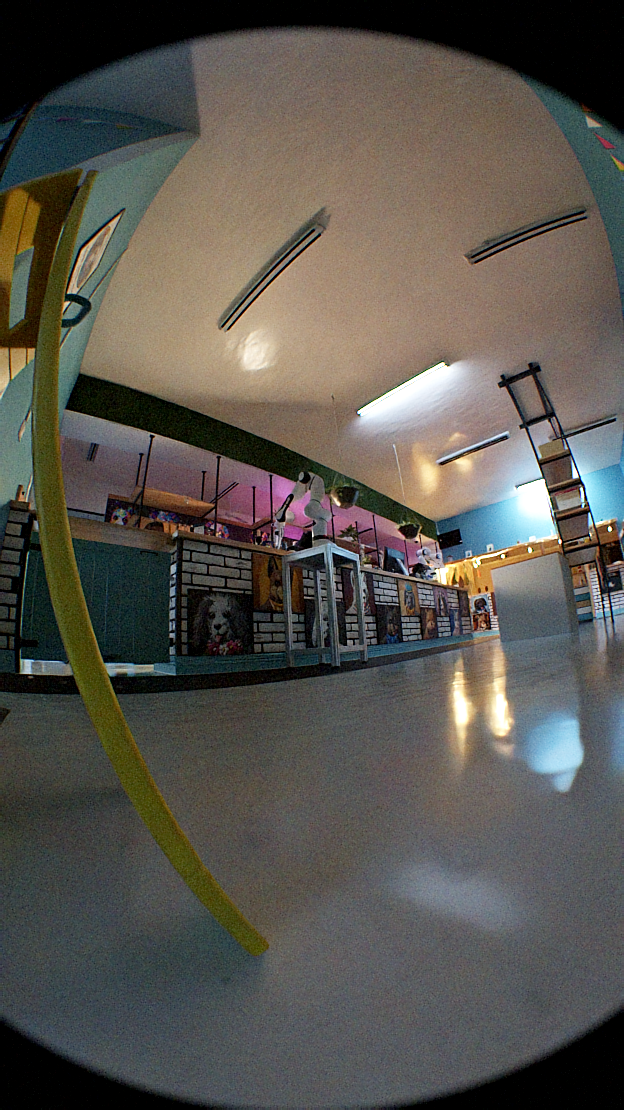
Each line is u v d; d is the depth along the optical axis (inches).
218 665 81.59
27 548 56.24
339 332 118.55
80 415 117.70
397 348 126.60
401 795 10.17
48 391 3.36
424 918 3.82
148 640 73.10
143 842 6.89
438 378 144.16
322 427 187.36
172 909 4.24
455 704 24.40
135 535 79.43
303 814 9.46
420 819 8.17
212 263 80.75
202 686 50.17
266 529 202.06
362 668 73.58
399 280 90.66
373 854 6.67
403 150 36.95
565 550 113.43
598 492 218.51
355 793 10.89
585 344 98.76
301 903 4.85
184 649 76.99
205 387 146.03
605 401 133.92
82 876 4.50
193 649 77.71
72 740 15.78
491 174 37.04
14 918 2.00
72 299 22.61
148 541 84.77
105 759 13.63
